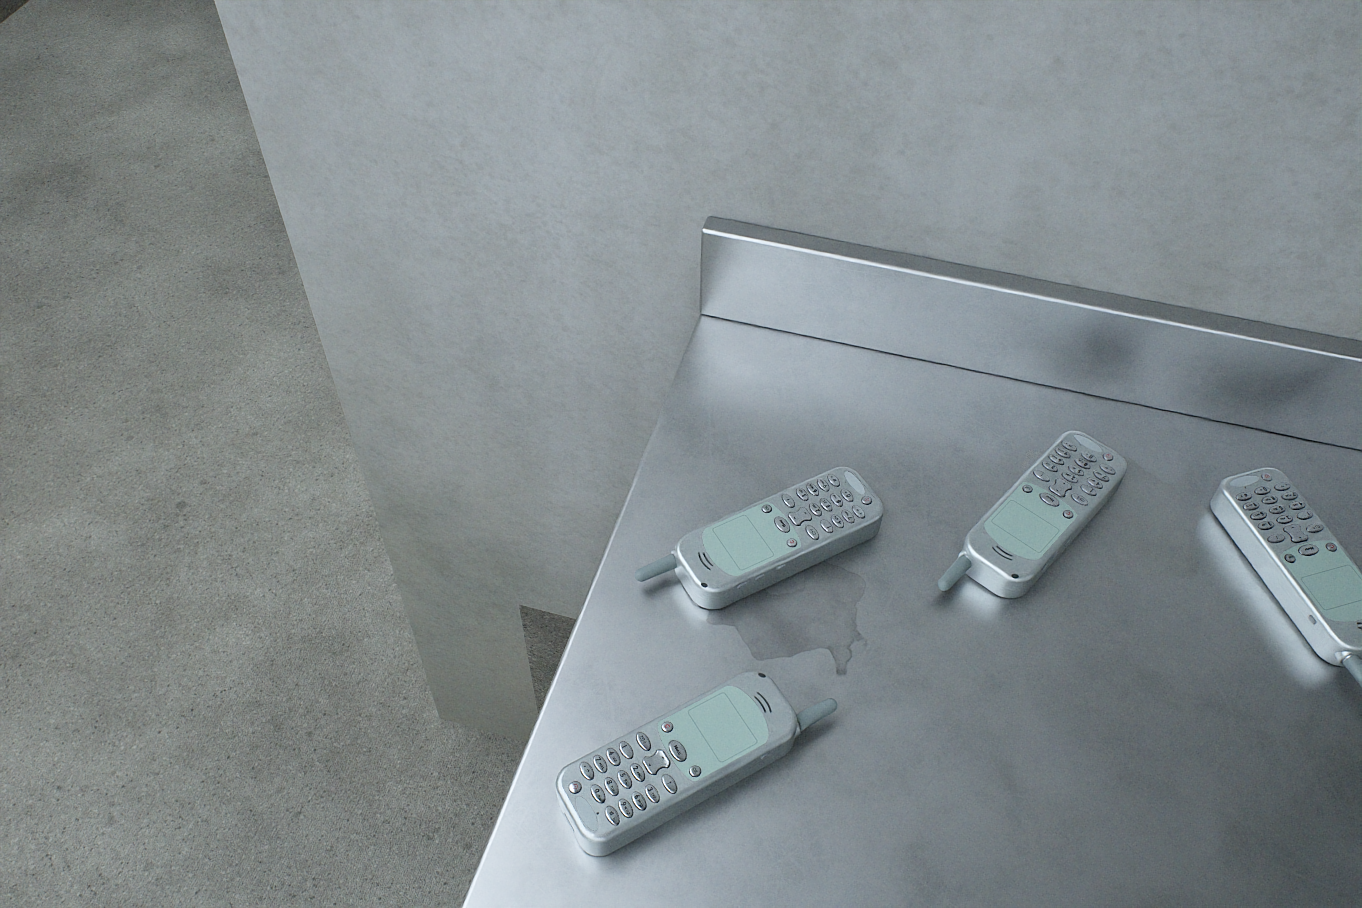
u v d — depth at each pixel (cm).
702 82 74.7
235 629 168.9
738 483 77.4
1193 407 81.0
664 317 91.3
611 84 76.7
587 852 61.3
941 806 63.5
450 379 104.5
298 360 202.9
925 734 66.2
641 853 61.6
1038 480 74.9
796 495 73.9
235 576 174.6
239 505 183.0
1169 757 65.5
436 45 78.2
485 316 96.9
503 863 61.2
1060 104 69.1
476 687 150.0
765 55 72.1
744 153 77.8
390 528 126.5
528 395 103.1
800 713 65.1
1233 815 63.4
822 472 78.1
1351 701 67.8
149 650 166.5
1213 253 73.7
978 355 82.9
